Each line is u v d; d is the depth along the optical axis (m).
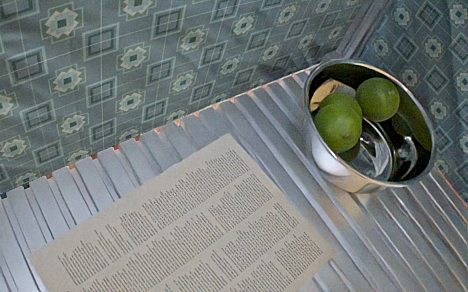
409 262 0.490
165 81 0.445
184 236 0.444
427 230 0.525
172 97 0.480
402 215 0.529
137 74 0.404
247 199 0.489
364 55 0.642
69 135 0.415
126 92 0.418
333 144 0.479
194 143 0.525
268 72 0.576
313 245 0.474
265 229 0.472
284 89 0.608
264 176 0.513
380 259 0.486
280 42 0.525
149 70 0.411
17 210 0.411
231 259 0.442
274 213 0.486
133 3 0.322
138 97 0.438
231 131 0.542
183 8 0.364
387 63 0.609
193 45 0.421
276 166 0.526
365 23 0.580
